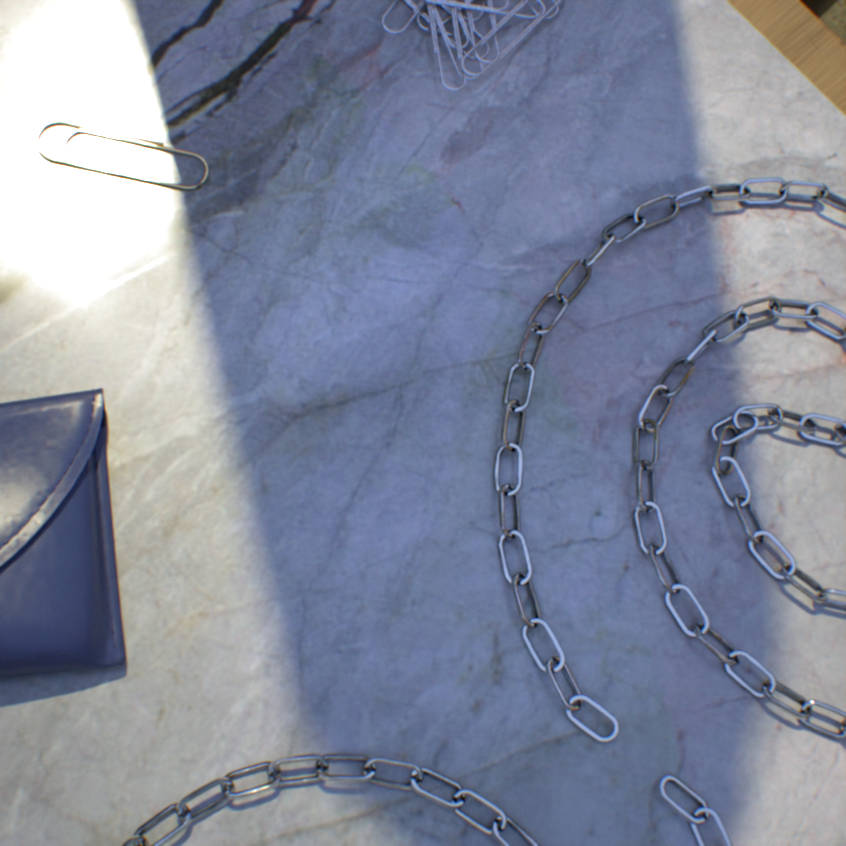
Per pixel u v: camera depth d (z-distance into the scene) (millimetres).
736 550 392
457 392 393
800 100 443
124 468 372
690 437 400
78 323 382
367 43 425
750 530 389
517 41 428
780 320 417
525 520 385
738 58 444
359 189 409
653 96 435
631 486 393
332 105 416
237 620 364
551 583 380
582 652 376
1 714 347
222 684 358
